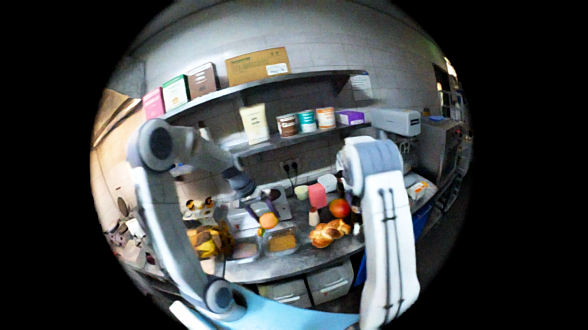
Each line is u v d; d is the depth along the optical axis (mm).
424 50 986
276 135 993
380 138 1026
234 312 212
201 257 554
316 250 666
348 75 800
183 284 161
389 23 853
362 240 634
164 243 168
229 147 983
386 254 129
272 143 814
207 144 348
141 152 154
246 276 577
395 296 85
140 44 563
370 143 223
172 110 650
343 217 798
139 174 163
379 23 858
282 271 587
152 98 656
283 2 738
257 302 277
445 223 997
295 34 866
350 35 904
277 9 762
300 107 1050
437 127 697
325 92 1042
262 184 1179
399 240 136
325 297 809
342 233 682
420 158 968
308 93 1027
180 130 253
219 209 1064
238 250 708
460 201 1043
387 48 966
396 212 158
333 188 1102
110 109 658
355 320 165
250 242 761
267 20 793
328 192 1101
